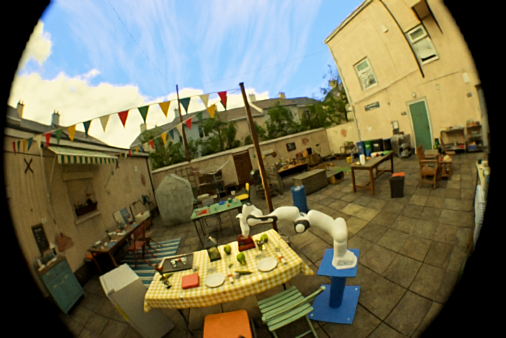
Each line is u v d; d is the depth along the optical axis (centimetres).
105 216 285.2
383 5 231.0
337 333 56.6
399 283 62.9
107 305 85.2
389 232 148.6
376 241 150.8
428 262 48.0
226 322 78.4
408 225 129.5
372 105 548.0
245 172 836.5
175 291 92.2
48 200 86.7
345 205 305.1
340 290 87.1
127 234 237.3
